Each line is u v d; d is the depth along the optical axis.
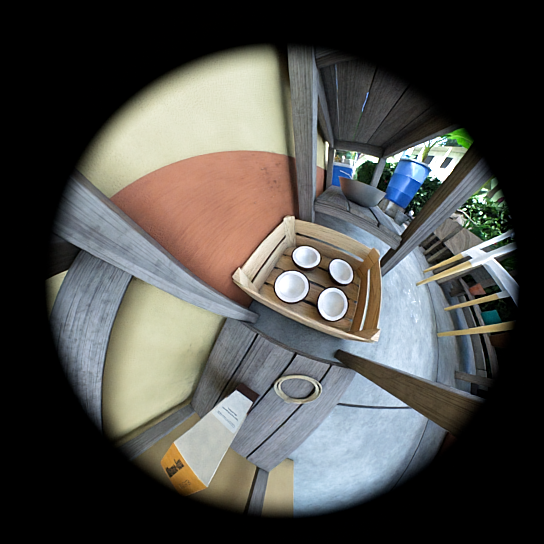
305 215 0.346
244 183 0.116
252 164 0.092
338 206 0.242
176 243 0.072
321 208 0.289
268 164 0.116
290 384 0.129
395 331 0.184
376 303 0.166
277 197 0.230
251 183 0.129
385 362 0.137
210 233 0.125
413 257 0.322
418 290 0.204
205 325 0.178
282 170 0.162
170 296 0.083
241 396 0.087
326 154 0.318
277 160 0.121
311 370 0.144
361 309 0.240
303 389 0.117
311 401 0.090
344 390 0.091
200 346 0.159
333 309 0.285
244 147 0.052
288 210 0.325
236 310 0.197
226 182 0.086
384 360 0.144
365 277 0.284
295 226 0.347
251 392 0.112
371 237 0.464
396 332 0.179
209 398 0.085
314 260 0.360
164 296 0.071
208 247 0.135
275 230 0.298
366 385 0.117
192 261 0.112
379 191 0.123
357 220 0.237
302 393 0.111
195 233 0.097
